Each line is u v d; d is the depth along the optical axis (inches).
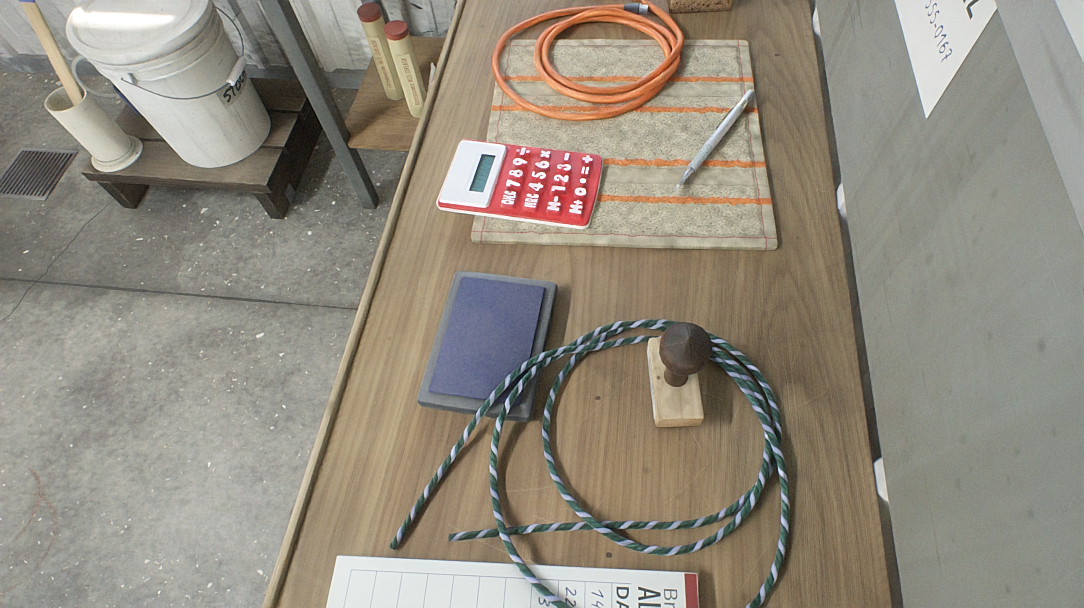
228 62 57.11
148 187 70.11
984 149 10.13
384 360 16.79
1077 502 7.54
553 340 16.87
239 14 69.97
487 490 14.90
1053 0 2.82
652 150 20.03
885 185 13.84
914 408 11.69
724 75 21.67
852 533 14.05
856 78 16.20
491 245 18.59
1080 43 2.61
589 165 19.45
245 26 71.27
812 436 15.22
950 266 10.86
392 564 13.79
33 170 72.21
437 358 16.22
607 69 22.09
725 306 17.18
